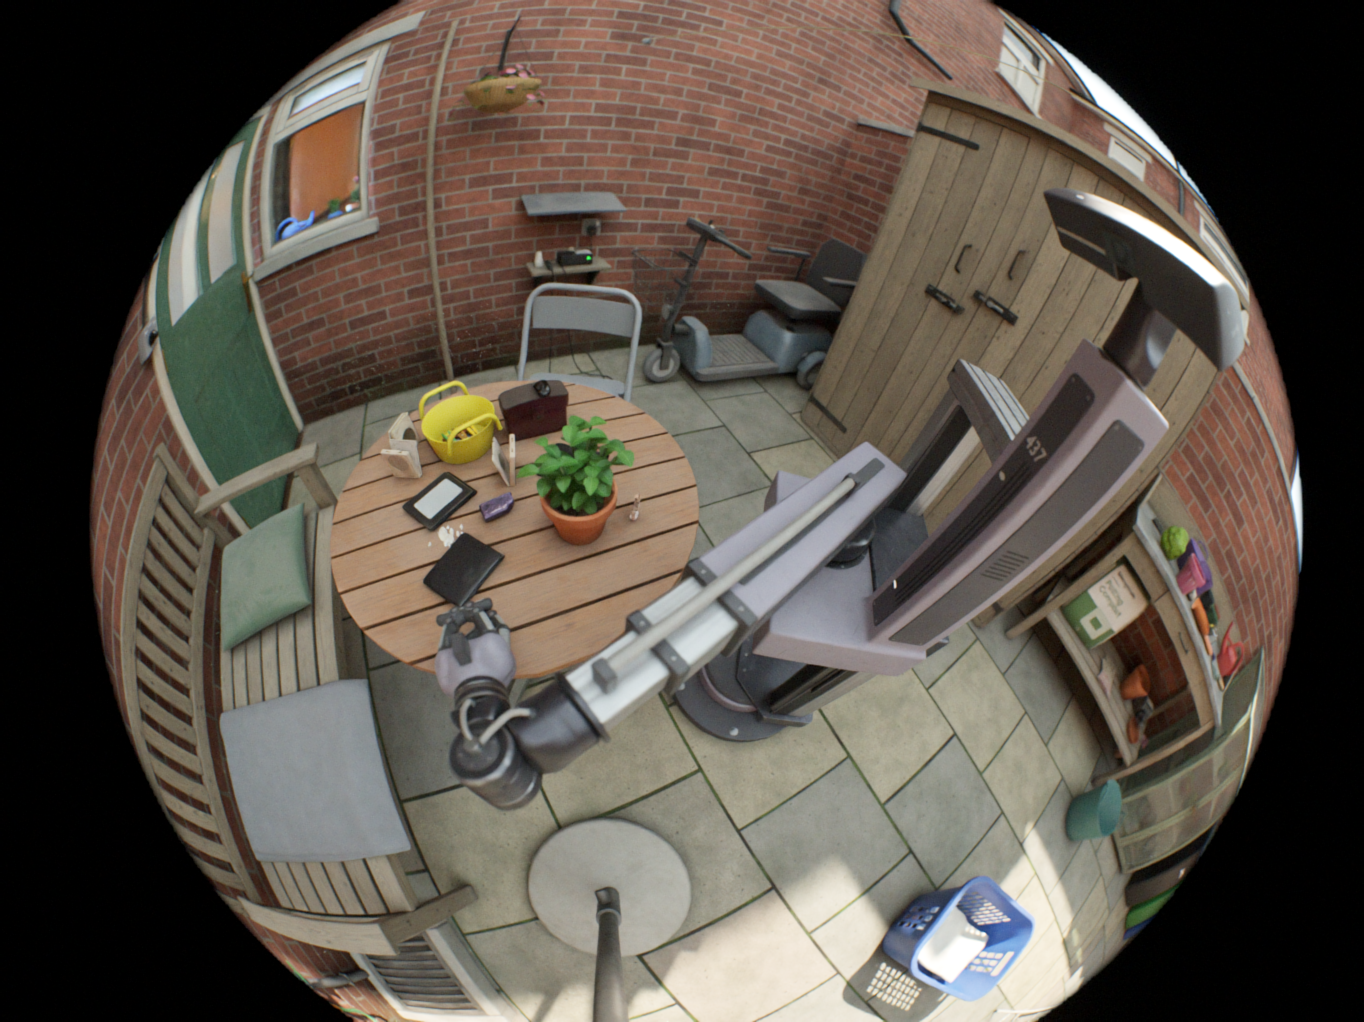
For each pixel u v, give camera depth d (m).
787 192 1.977
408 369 1.784
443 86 0.729
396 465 0.637
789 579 0.444
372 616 0.502
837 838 0.998
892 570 0.675
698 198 1.824
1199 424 0.746
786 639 0.582
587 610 0.594
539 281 1.738
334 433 1.585
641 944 0.686
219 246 0.427
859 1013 0.531
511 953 0.608
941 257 1.226
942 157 0.972
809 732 1.217
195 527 0.536
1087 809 0.901
